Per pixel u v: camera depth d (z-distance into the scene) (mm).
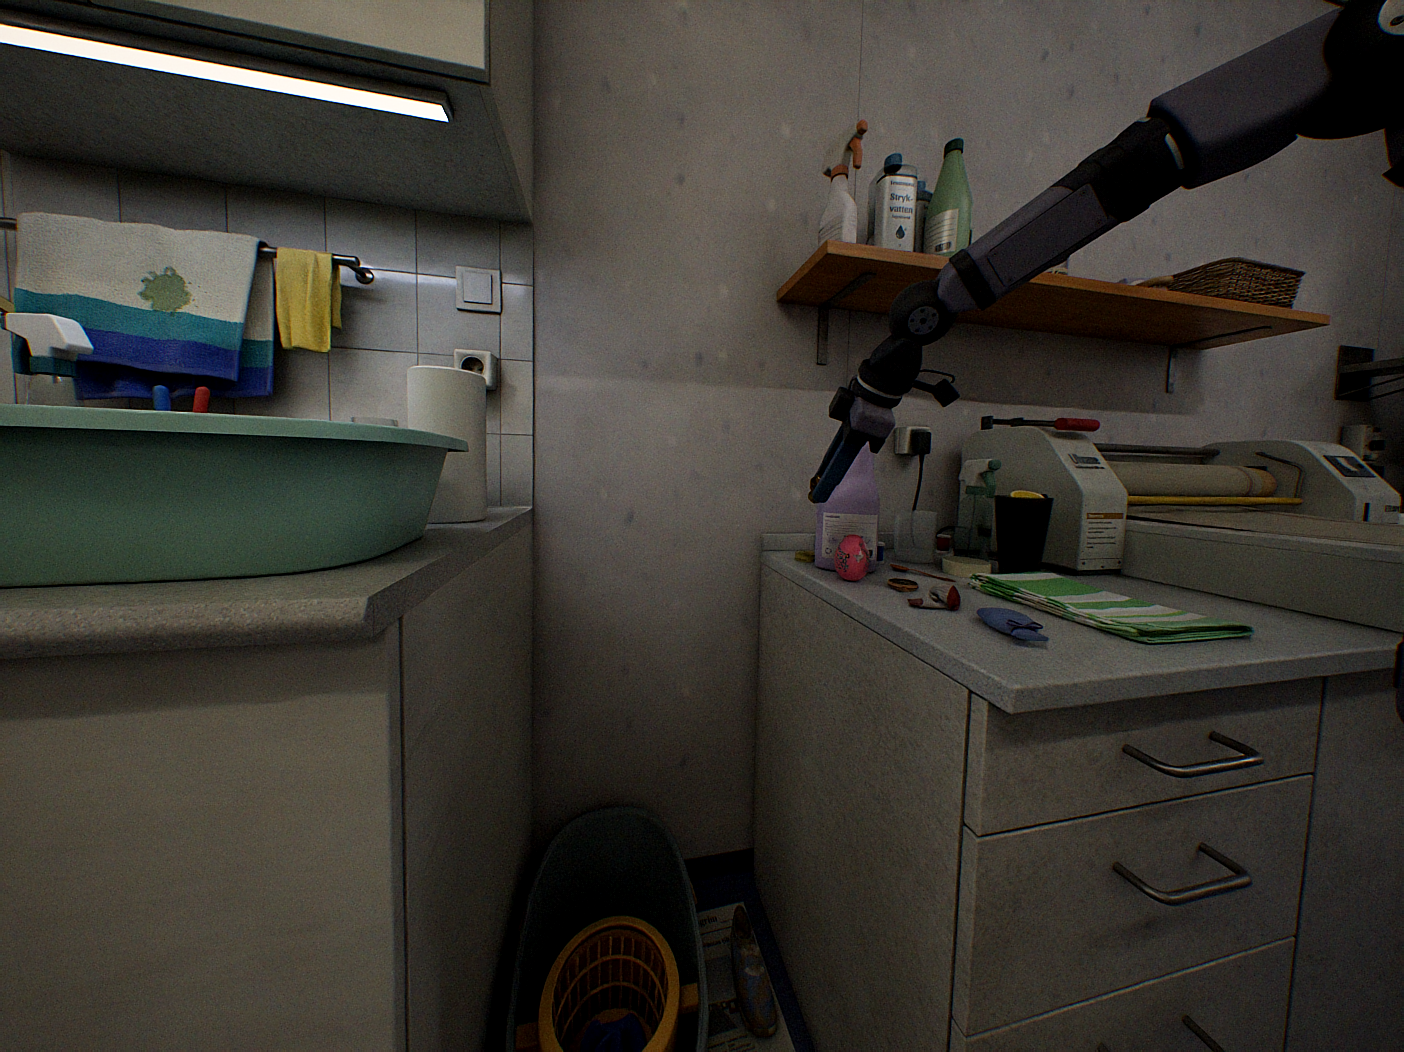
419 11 484
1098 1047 449
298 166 670
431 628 360
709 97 880
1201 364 1215
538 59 809
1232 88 304
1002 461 919
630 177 857
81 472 257
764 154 912
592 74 831
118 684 260
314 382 757
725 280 910
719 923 886
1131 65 1100
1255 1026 504
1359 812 522
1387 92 267
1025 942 419
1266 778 481
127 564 275
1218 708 458
